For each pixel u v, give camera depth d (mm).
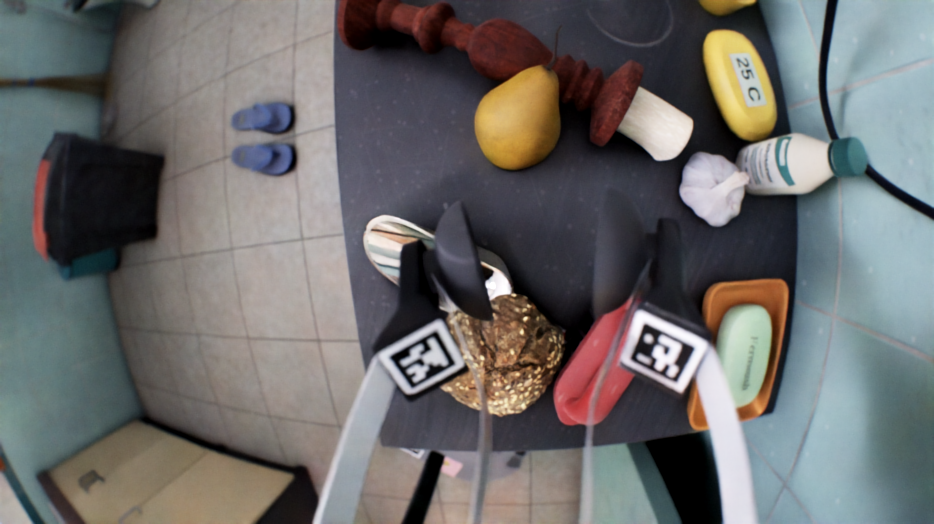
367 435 76
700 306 273
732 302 263
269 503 822
